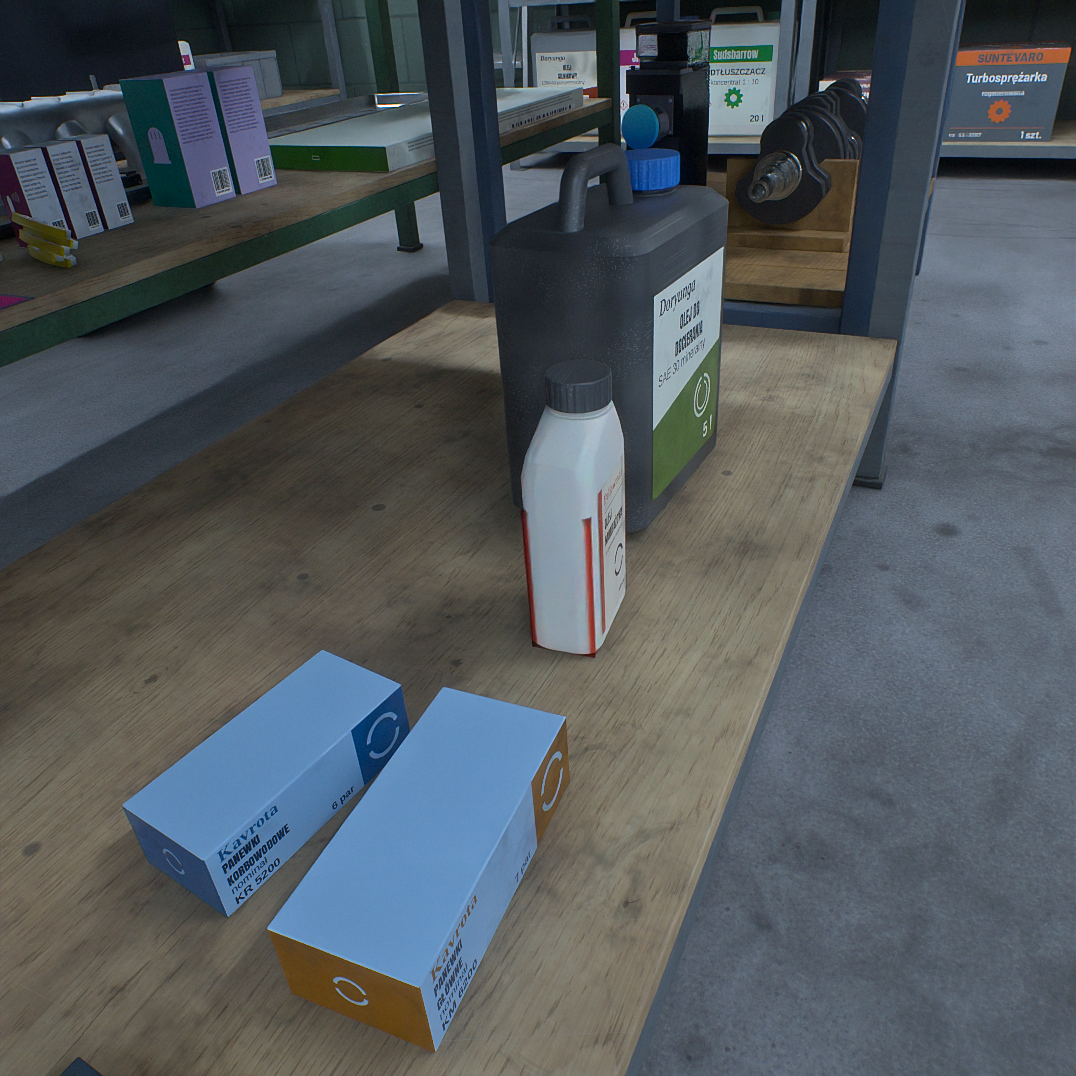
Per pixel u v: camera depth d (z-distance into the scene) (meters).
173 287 0.957
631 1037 0.374
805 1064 0.549
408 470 0.827
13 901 0.449
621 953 0.405
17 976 0.413
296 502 0.787
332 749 0.467
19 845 0.479
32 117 1.252
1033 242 2.050
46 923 0.437
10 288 0.853
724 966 0.606
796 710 0.810
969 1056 0.547
